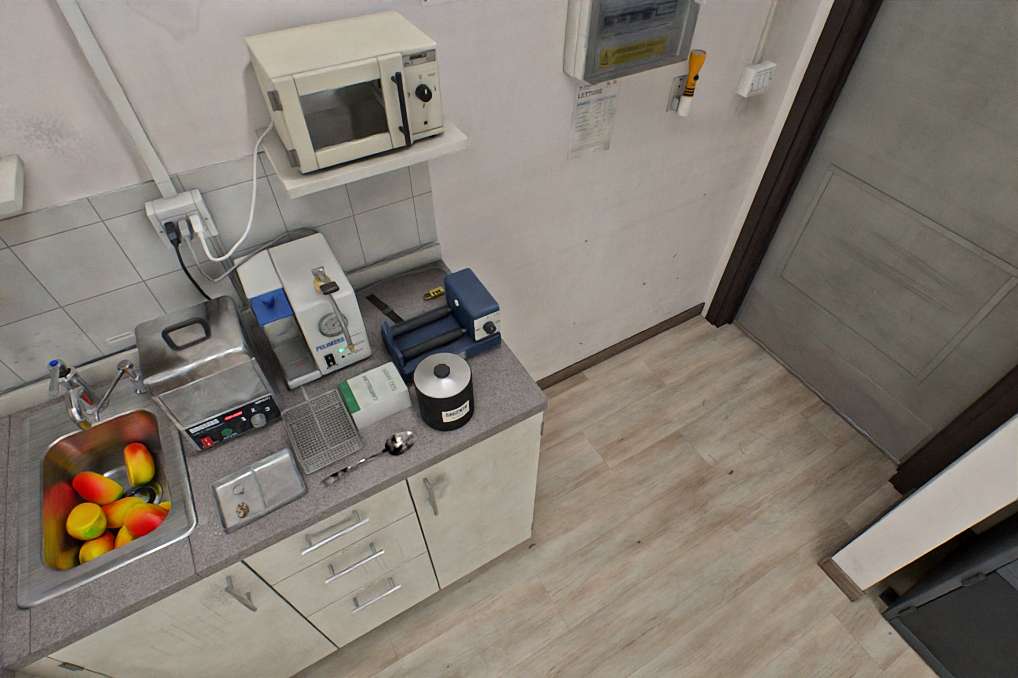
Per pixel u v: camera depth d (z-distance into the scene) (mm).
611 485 1978
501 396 1147
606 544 1834
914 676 1576
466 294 1155
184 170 993
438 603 1706
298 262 1105
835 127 1757
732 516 1902
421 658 1603
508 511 1492
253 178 1004
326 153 885
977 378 1664
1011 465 1143
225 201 1062
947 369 1735
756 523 1886
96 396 1097
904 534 1452
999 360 1590
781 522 1888
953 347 1690
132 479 1120
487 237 1513
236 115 976
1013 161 1384
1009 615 1305
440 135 996
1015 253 1456
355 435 1081
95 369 1137
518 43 1167
